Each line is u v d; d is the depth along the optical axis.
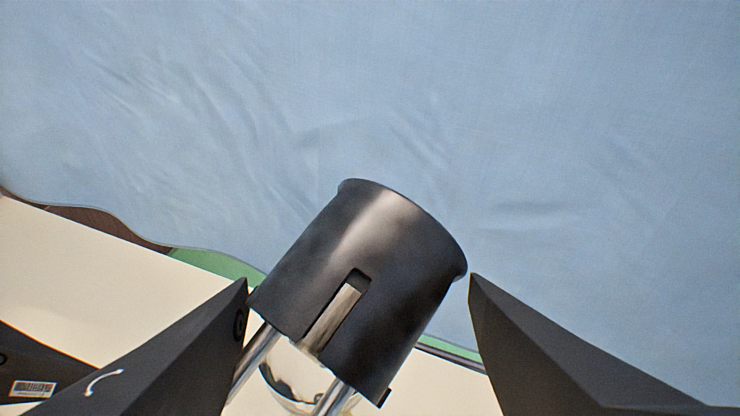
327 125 0.307
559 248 0.304
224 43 0.309
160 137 0.387
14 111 0.440
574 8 0.209
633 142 0.242
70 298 0.430
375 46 0.255
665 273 0.283
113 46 0.335
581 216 0.282
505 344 0.100
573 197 0.275
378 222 0.108
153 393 0.077
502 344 0.102
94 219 0.745
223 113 0.351
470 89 0.252
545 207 0.285
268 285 0.109
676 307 0.295
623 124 0.238
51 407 0.071
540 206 0.285
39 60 0.398
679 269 0.277
